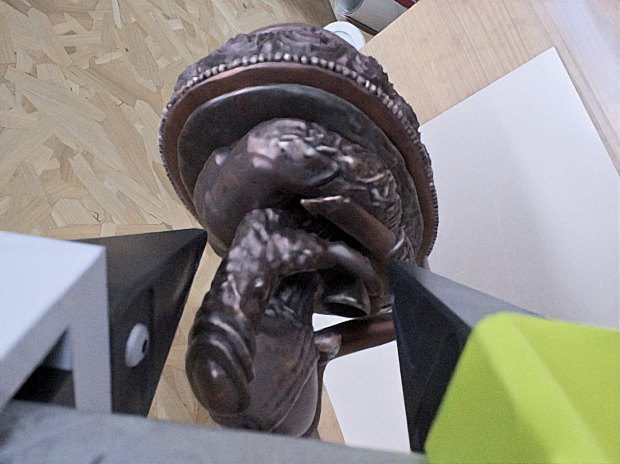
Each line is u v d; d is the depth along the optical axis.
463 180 0.248
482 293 0.089
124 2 0.369
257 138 0.095
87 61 0.320
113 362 0.053
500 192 0.236
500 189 0.236
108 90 0.324
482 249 0.245
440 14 0.248
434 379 0.074
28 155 0.264
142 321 0.066
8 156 0.255
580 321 0.218
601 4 0.201
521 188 0.229
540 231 0.226
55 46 0.305
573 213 0.216
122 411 0.060
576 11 0.207
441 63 0.250
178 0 0.422
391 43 0.268
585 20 0.206
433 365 0.073
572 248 0.217
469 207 0.247
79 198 0.277
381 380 0.297
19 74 0.279
